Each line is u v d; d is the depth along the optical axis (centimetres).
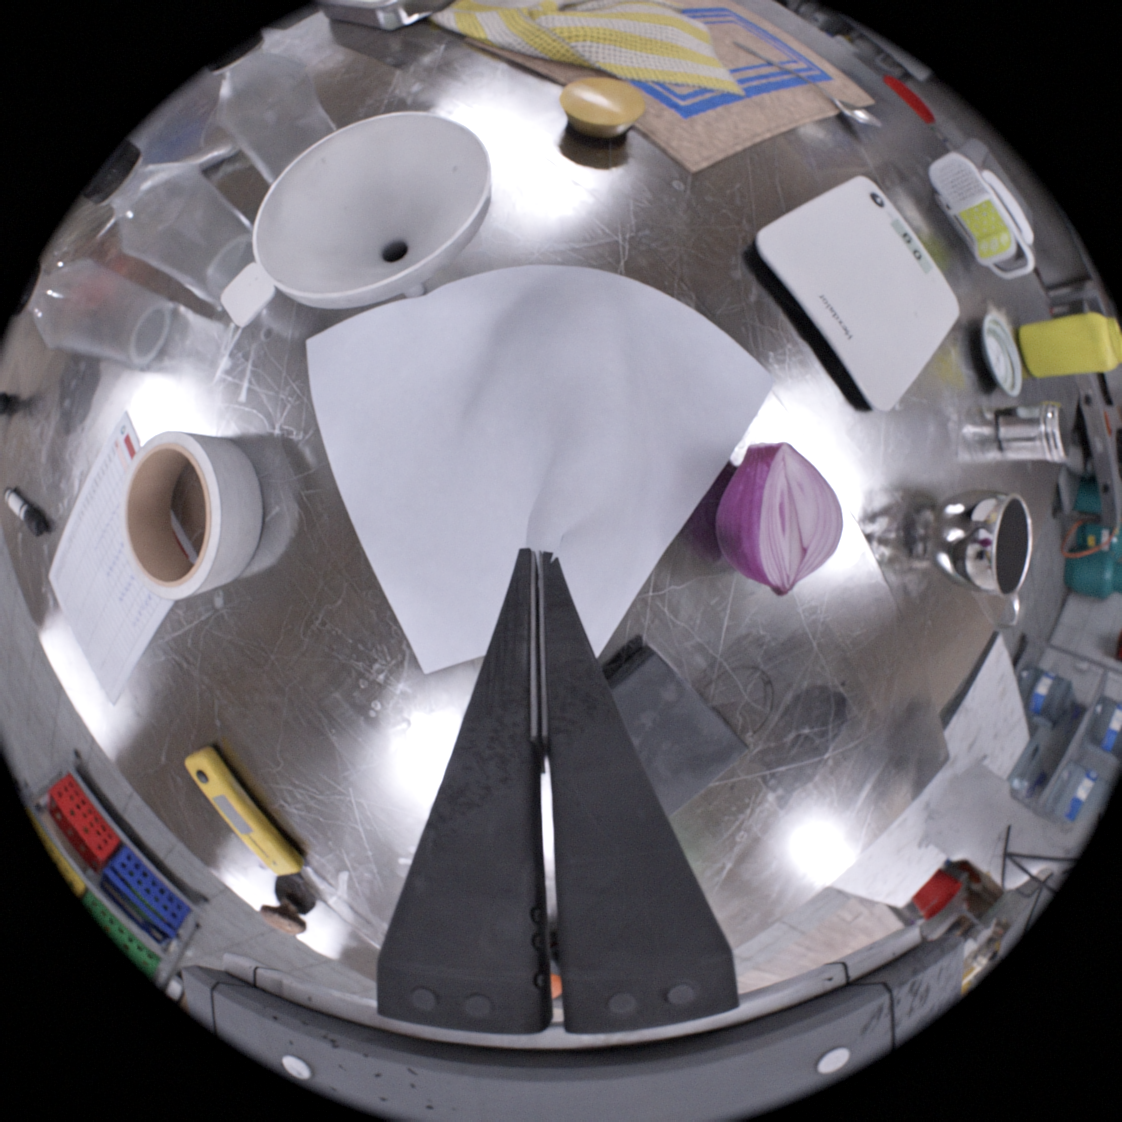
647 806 7.1
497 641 10.5
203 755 23.0
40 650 91.9
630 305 22.0
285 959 122.8
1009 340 28.9
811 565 22.4
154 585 18.5
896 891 46.2
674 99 24.4
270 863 24.3
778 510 21.7
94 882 72.9
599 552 17.1
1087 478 110.6
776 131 25.5
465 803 7.3
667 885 5.9
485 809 7.2
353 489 23.9
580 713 8.9
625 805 7.2
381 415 23.5
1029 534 23.0
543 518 13.8
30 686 91.2
